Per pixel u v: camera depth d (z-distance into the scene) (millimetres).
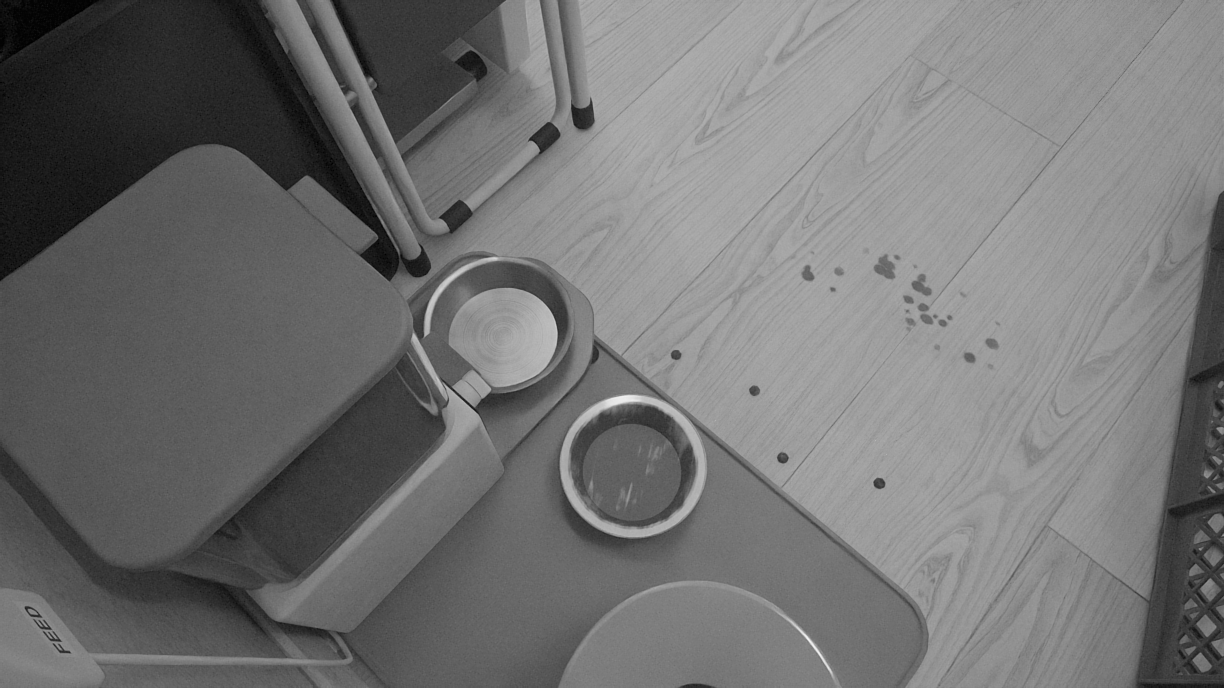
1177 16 943
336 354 402
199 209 435
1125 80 906
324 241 428
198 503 373
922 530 709
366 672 662
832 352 775
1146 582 693
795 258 816
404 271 809
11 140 476
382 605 680
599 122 883
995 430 745
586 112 855
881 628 674
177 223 432
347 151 636
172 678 399
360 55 592
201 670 436
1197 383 750
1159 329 786
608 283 804
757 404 754
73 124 497
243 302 413
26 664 242
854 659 665
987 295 800
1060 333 784
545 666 662
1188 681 597
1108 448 739
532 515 710
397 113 824
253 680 487
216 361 401
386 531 563
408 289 801
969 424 747
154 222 432
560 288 744
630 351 775
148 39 501
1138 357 774
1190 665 662
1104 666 666
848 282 805
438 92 835
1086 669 665
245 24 534
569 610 679
